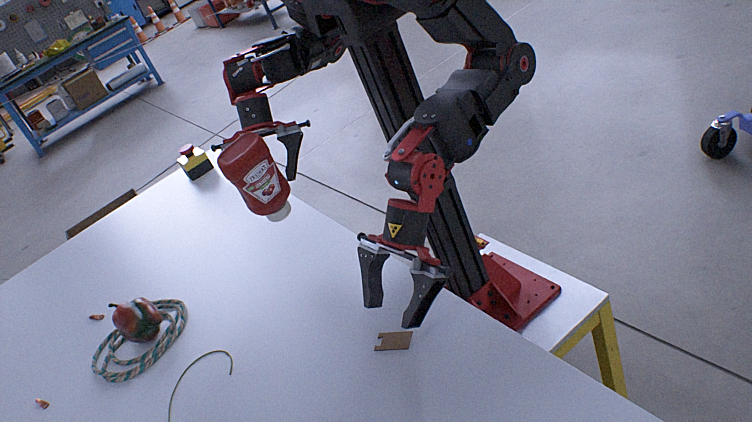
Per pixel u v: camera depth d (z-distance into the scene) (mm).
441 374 707
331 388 756
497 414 631
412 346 764
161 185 1601
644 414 564
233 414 783
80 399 938
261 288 1006
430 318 793
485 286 1094
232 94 995
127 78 6207
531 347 688
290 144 987
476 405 651
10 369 1103
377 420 686
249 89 992
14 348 1167
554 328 1050
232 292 1030
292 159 989
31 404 978
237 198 1341
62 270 1395
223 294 1036
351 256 983
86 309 1185
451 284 1109
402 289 865
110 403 900
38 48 6149
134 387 911
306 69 1079
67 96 6225
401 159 721
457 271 1052
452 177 979
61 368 1037
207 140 4148
